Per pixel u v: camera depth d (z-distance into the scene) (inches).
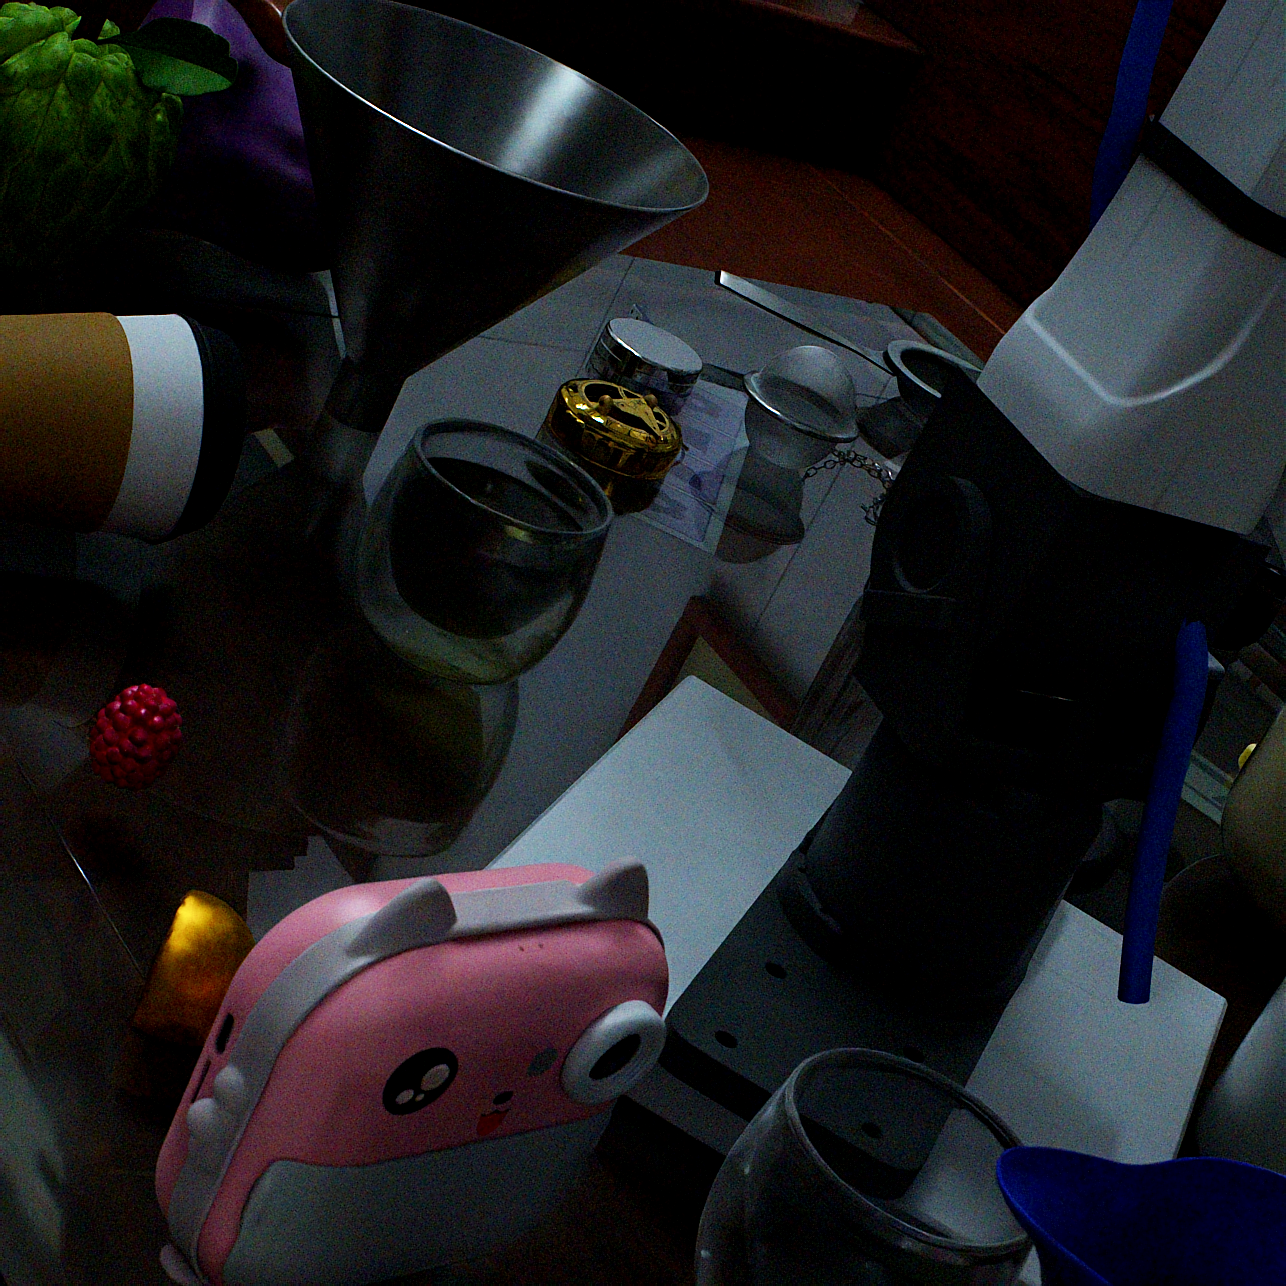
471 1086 18.88
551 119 33.96
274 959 18.07
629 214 30.27
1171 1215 18.61
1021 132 79.52
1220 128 22.93
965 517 24.28
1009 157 79.91
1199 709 25.48
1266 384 23.77
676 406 40.72
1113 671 25.35
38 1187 20.34
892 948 25.84
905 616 24.58
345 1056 17.87
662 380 39.45
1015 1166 17.14
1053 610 24.34
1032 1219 16.55
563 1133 20.28
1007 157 79.97
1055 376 23.99
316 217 35.31
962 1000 26.10
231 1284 19.02
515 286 31.36
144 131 31.05
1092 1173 17.60
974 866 25.30
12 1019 21.80
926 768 25.16
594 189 33.62
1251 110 22.63
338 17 32.12
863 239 77.69
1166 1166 18.10
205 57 30.50
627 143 33.72
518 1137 19.85
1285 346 23.55
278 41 53.99
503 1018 18.70
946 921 25.63
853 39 79.94
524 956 18.83
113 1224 20.44
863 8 83.29
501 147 33.89
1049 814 25.53
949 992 25.97
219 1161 18.42
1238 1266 19.24
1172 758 25.65
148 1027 21.72
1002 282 80.32
